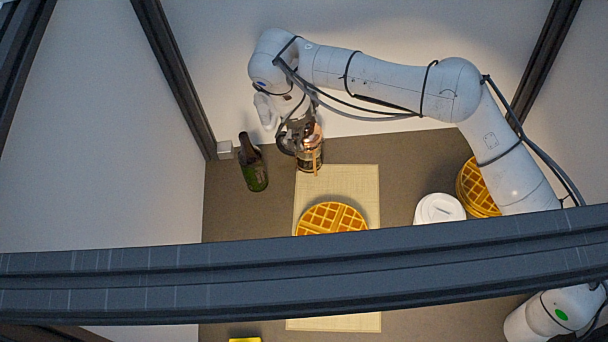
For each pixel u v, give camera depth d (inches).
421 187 46.29
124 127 28.93
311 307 10.14
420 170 47.26
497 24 36.79
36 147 18.84
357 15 35.54
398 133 49.71
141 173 31.27
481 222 10.32
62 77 21.41
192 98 40.54
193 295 9.95
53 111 20.45
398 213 45.06
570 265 9.61
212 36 36.43
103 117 25.94
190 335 38.16
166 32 34.05
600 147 32.69
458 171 46.88
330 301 9.79
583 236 10.28
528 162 26.85
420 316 39.90
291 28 36.33
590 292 27.04
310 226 43.44
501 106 46.76
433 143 48.78
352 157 48.61
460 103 25.56
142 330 28.40
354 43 38.17
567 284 10.60
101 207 24.81
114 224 26.27
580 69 34.40
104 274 10.57
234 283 10.03
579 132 35.71
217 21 35.11
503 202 27.51
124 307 9.89
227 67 39.67
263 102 37.34
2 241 15.85
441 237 10.22
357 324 39.89
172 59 36.12
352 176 47.36
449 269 9.84
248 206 46.60
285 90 32.59
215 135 48.26
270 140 49.73
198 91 42.08
